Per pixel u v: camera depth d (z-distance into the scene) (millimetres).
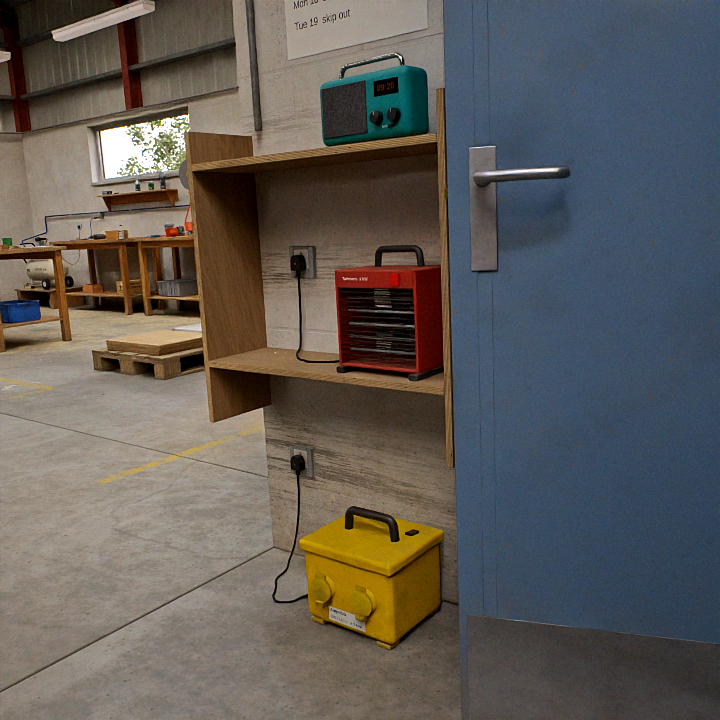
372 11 1715
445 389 1514
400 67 1534
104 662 1699
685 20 1085
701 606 1239
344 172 1847
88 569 2173
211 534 2378
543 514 1292
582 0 1121
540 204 1195
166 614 1897
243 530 2397
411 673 1602
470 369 1282
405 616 1708
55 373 5266
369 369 1734
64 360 5790
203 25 8214
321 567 1770
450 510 1831
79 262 10158
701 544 1220
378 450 1938
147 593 2012
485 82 1185
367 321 1778
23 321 6582
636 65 1116
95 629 1843
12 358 6007
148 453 3273
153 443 3421
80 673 1661
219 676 1625
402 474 1903
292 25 1864
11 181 10422
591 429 1239
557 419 1253
